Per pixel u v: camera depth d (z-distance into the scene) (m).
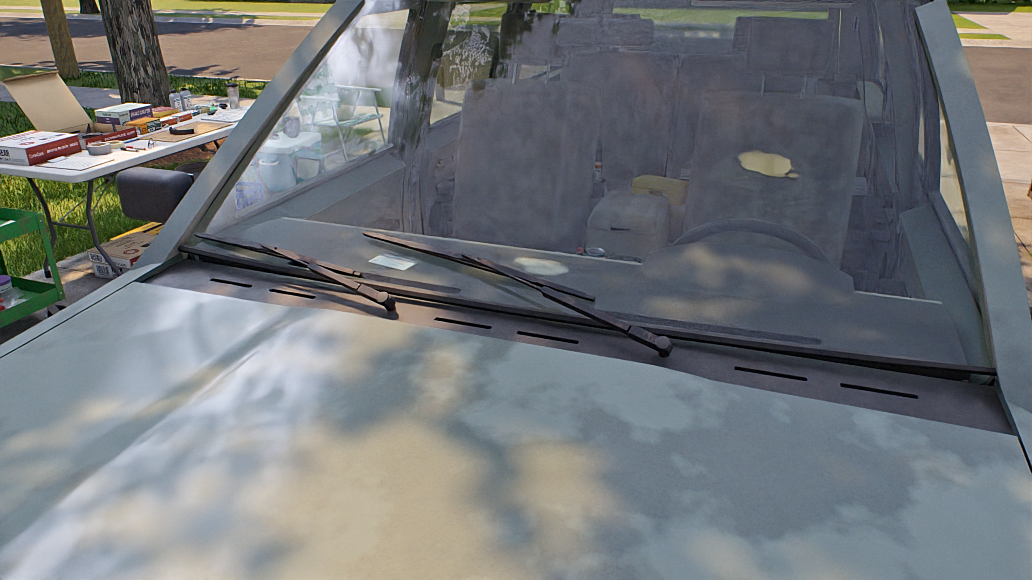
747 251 1.585
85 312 1.463
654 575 0.807
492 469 0.946
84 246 4.835
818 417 1.072
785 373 1.206
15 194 5.828
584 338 1.303
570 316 1.328
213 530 0.858
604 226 2.307
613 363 1.169
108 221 5.319
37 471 0.991
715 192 2.325
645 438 1.005
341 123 6.450
